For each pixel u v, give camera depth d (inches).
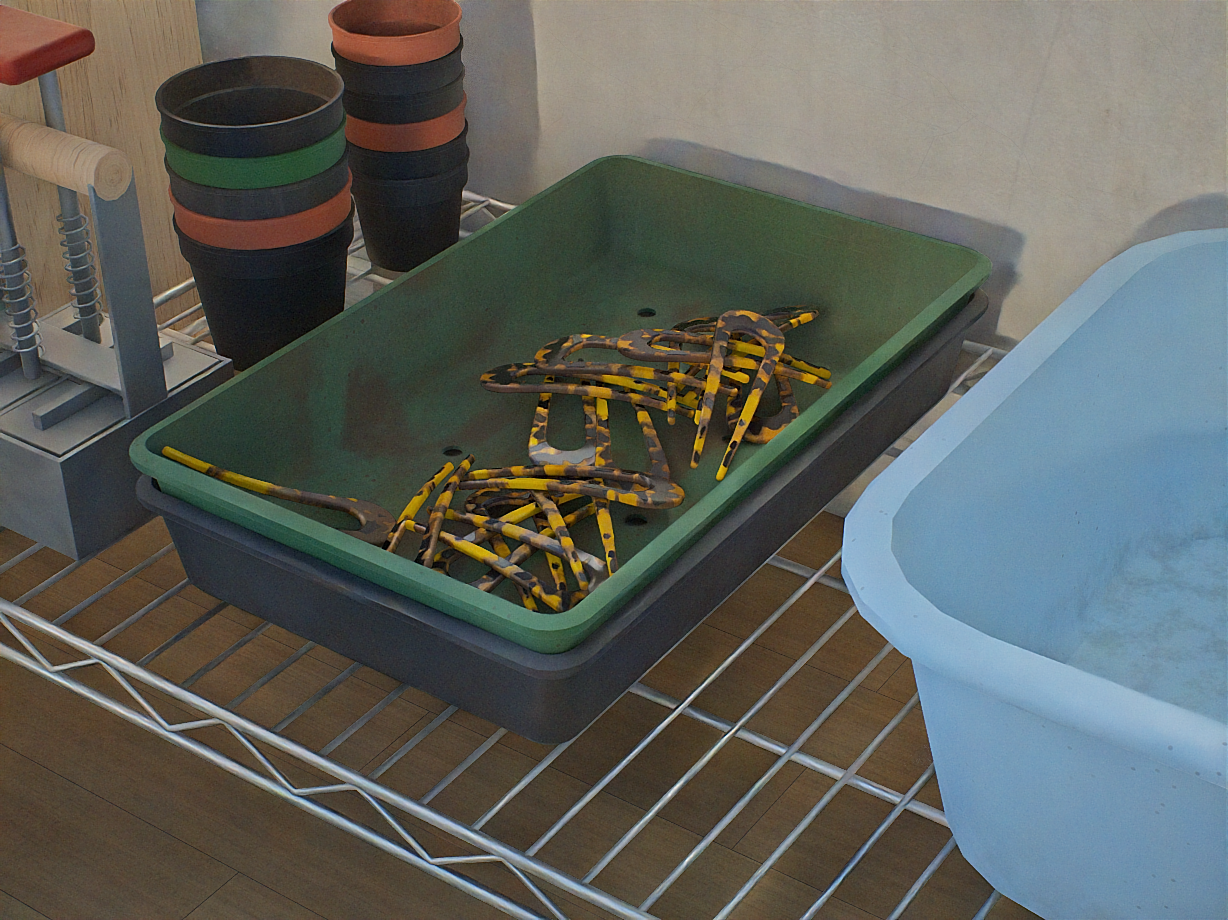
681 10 43.70
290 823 38.77
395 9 43.79
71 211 35.81
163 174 50.18
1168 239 34.31
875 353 35.72
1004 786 26.93
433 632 30.71
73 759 40.38
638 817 38.79
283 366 35.96
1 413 36.02
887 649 33.45
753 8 42.62
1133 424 34.20
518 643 30.22
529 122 47.63
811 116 43.02
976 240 42.08
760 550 34.80
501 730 31.85
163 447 34.00
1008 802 27.08
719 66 43.80
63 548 35.84
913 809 30.53
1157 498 35.30
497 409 38.33
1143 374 34.16
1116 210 39.92
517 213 40.58
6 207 34.54
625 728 40.96
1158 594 34.39
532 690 30.55
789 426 33.73
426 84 42.17
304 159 38.45
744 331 38.11
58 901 37.12
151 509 33.55
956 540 29.40
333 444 37.26
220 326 40.61
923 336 37.53
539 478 35.24
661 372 37.41
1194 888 25.91
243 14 51.48
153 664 42.87
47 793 39.56
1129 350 33.57
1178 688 32.31
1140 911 26.82
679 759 40.16
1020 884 28.04
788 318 40.09
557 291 41.99
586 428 36.97
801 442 34.53
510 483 34.72
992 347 41.72
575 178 41.92
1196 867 25.64
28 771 40.10
